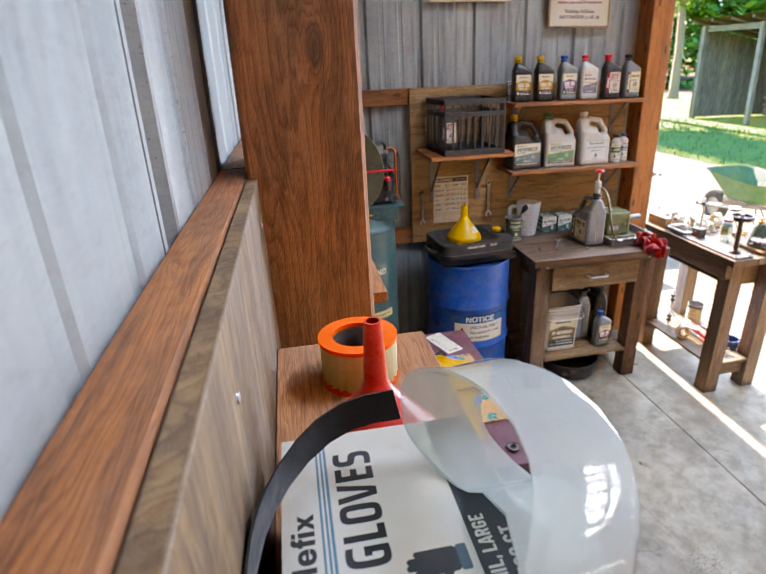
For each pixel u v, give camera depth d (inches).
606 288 135.30
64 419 7.10
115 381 7.97
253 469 11.54
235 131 35.40
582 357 134.93
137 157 12.40
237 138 37.68
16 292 6.52
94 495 5.76
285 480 10.84
